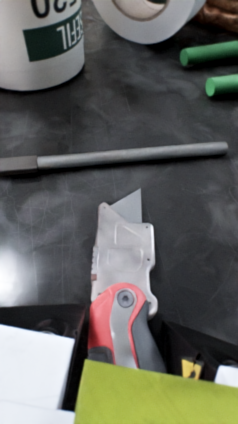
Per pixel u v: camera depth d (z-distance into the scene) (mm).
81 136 214
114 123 223
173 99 242
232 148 210
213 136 217
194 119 228
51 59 228
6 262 156
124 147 208
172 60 279
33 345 63
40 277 151
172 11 259
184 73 266
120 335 116
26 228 168
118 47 292
